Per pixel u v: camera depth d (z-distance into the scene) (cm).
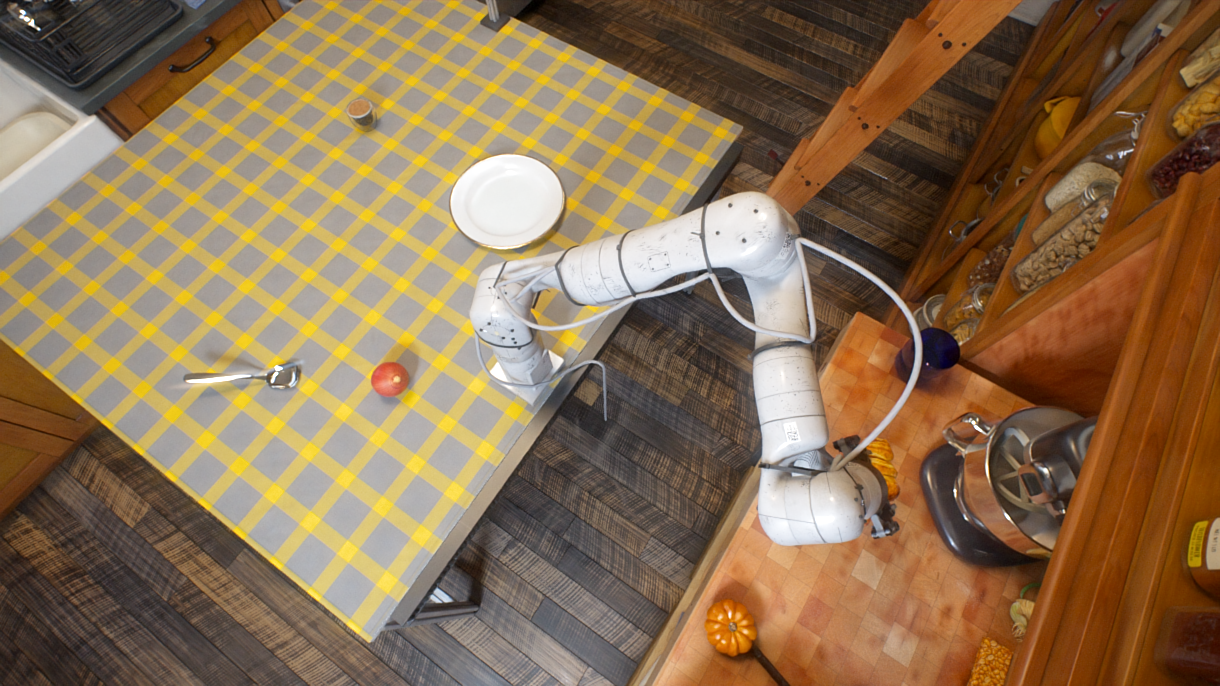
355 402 118.9
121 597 183.9
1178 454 53.6
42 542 190.6
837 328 219.2
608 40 280.0
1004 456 97.3
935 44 122.3
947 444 106.7
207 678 174.9
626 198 138.6
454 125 147.8
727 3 289.6
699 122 147.7
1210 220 65.3
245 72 155.5
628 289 77.2
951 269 183.2
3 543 190.5
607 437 203.3
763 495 61.6
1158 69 113.6
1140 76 115.0
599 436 203.4
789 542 60.8
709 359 214.6
